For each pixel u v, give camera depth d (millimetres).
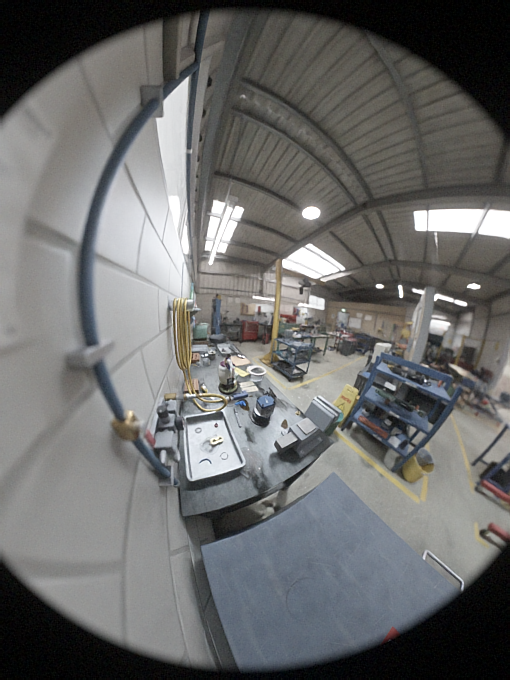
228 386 833
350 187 978
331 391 2127
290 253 3546
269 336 6042
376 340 4878
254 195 1705
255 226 2609
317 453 390
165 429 271
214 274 4602
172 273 616
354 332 5715
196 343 1764
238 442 474
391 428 754
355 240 2471
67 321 60
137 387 231
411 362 696
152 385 328
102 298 121
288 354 2959
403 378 645
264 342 5297
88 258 61
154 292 368
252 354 4107
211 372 1118
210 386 905
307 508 167
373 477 487
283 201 1701
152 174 118
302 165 874
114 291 150
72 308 66
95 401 93
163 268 438
